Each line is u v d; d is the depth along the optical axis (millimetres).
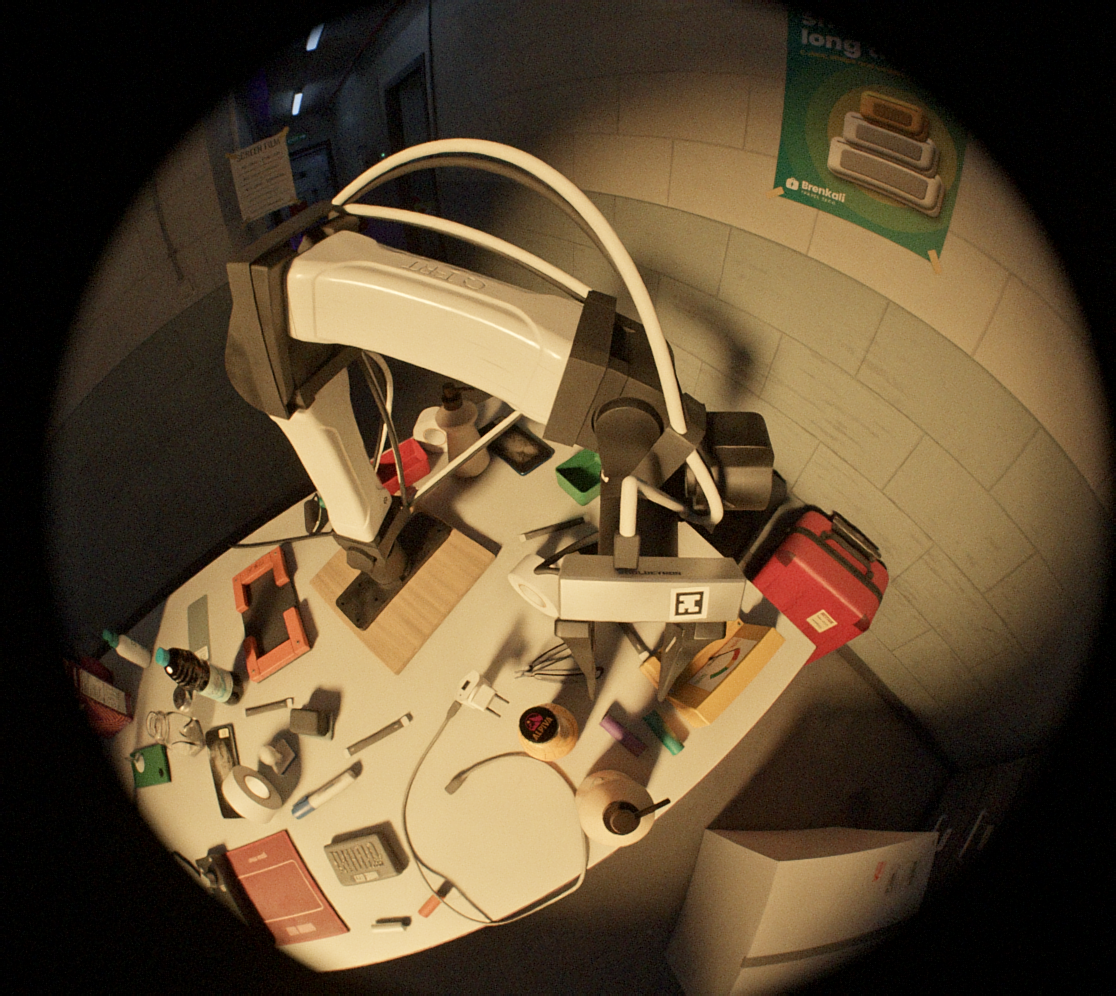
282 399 203
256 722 363
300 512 597
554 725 222
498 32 703
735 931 403
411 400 2085
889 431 733
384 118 1785
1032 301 274
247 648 415
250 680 401
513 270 1718
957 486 614
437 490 630
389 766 363
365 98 1803
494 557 546
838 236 584
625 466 224
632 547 177
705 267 931
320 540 562
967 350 467
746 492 243
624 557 179
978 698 652
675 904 695
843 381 784
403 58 1133
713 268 913
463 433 574
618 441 209
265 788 291
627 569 181
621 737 389
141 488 906
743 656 411
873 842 472
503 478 646
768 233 720
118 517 837
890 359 646
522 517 598
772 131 518
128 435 763
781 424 1020
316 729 352
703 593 172
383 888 254
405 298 167
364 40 1033
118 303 482
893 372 655
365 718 398
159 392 814
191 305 751
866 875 373
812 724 1045
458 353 192
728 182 703
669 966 524
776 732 1045
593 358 178
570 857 308
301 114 2354
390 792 342
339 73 1537
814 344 801
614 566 181
